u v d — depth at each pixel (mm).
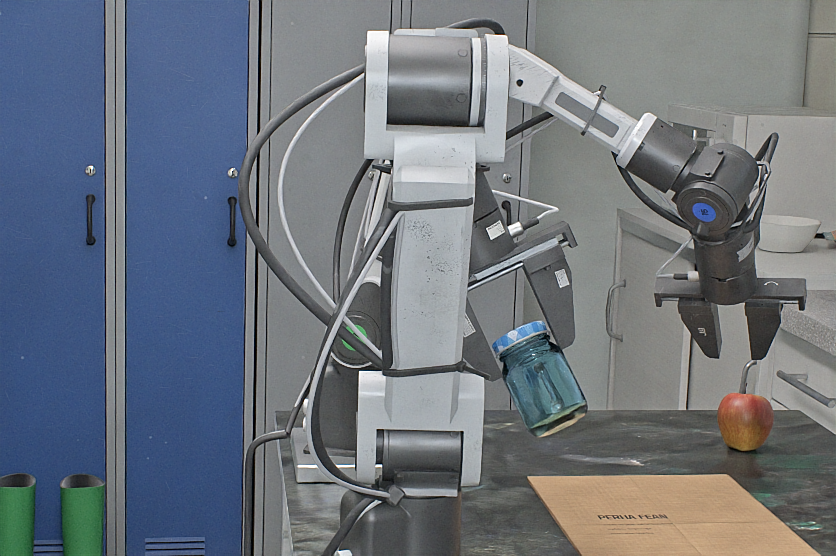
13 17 3066
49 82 3099
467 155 941
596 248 3824
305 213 3227
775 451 1621
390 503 1063
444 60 935
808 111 3447
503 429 1674
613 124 1402
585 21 3720
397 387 1038
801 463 1578
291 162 3204
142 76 3126
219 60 3144
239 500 3313
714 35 3776
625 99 3769
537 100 1407
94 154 3138
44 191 3135
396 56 935
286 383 3284
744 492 1458
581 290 3837
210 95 3154
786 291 1472
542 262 1220
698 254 1452
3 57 3077
